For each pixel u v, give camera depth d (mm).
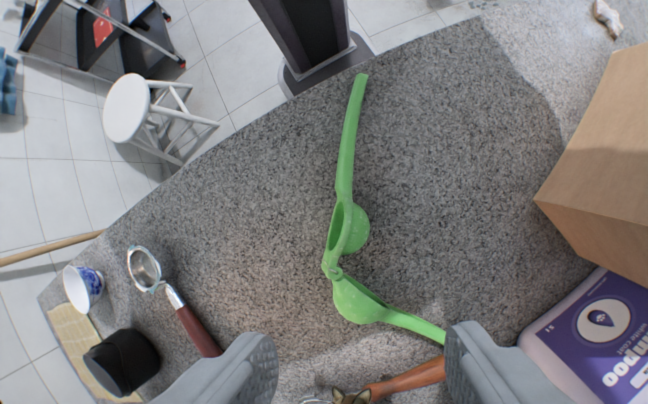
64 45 695
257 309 288
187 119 1020
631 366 96
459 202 252
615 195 128
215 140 1226
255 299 287
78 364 368
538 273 244
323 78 896
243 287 288
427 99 248
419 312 265
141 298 313
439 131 249
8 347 245
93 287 286
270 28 572
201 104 1223
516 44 228
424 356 268
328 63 884
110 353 244
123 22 714
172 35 1222
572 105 223
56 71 646
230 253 287
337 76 258
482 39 234
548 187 223
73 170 669
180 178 288
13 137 433
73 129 708
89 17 781
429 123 250
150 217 299
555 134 230
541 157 235
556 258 239
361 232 218
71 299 280
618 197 124
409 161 256
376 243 265
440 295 261
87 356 237
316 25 637
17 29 422
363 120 258
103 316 334
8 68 376
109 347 253
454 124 247
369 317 212
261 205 278
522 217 243
